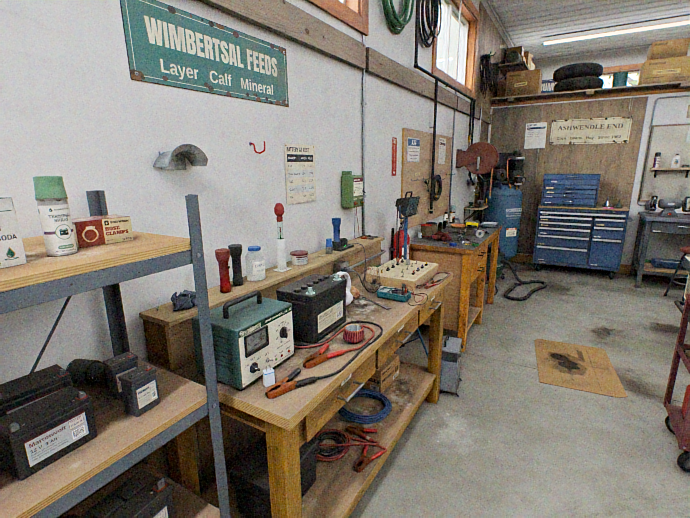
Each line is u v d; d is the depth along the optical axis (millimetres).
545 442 2211
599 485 1913
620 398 2614
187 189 1448
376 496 1863
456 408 2525
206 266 1566
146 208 1317
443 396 2657
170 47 1323
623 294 4655
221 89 1527
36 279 664
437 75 3647
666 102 4892
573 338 3509
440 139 3941
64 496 743
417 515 1761
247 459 1537
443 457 2106
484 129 5723
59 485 742
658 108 4943
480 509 1788
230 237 1660
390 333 1604
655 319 3911
